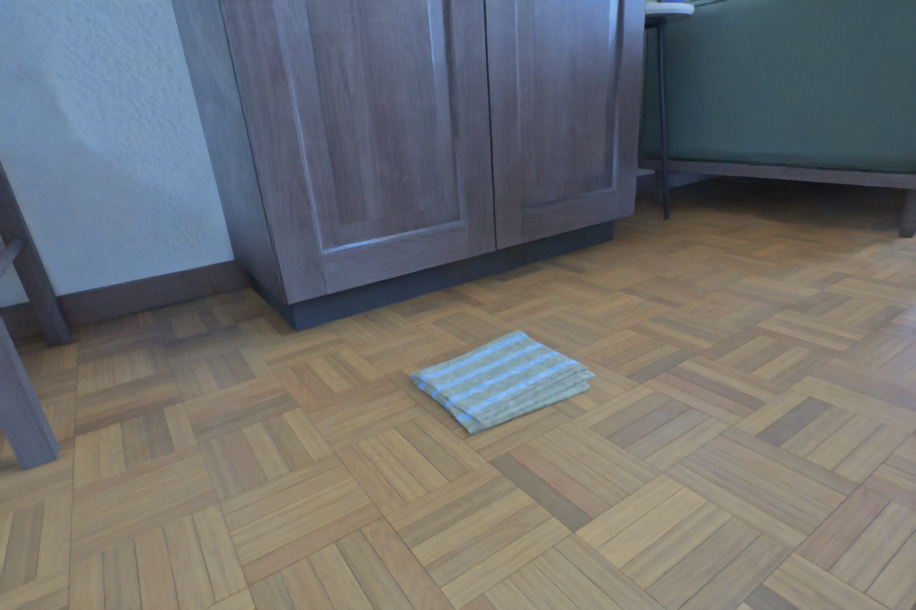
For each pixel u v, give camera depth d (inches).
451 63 36.91
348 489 21.82
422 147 37.30
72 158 39.00
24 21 35.55
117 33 38.49
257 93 30.31
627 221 62.20
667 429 24.14
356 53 32.90
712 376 28.21
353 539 19.27
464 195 40.45
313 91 32.15
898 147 45.66
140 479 23.36
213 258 46.46
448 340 34.72
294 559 18.60
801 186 74.63
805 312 35.00
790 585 16.33
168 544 19.66
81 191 39.84
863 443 22.31
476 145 39.78
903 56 43.72
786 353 30.00
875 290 37.67
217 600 17.24
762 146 54.80
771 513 19.07
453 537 19.04
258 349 35.44
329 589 17.34
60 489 23.09
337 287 36.51
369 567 18.05
